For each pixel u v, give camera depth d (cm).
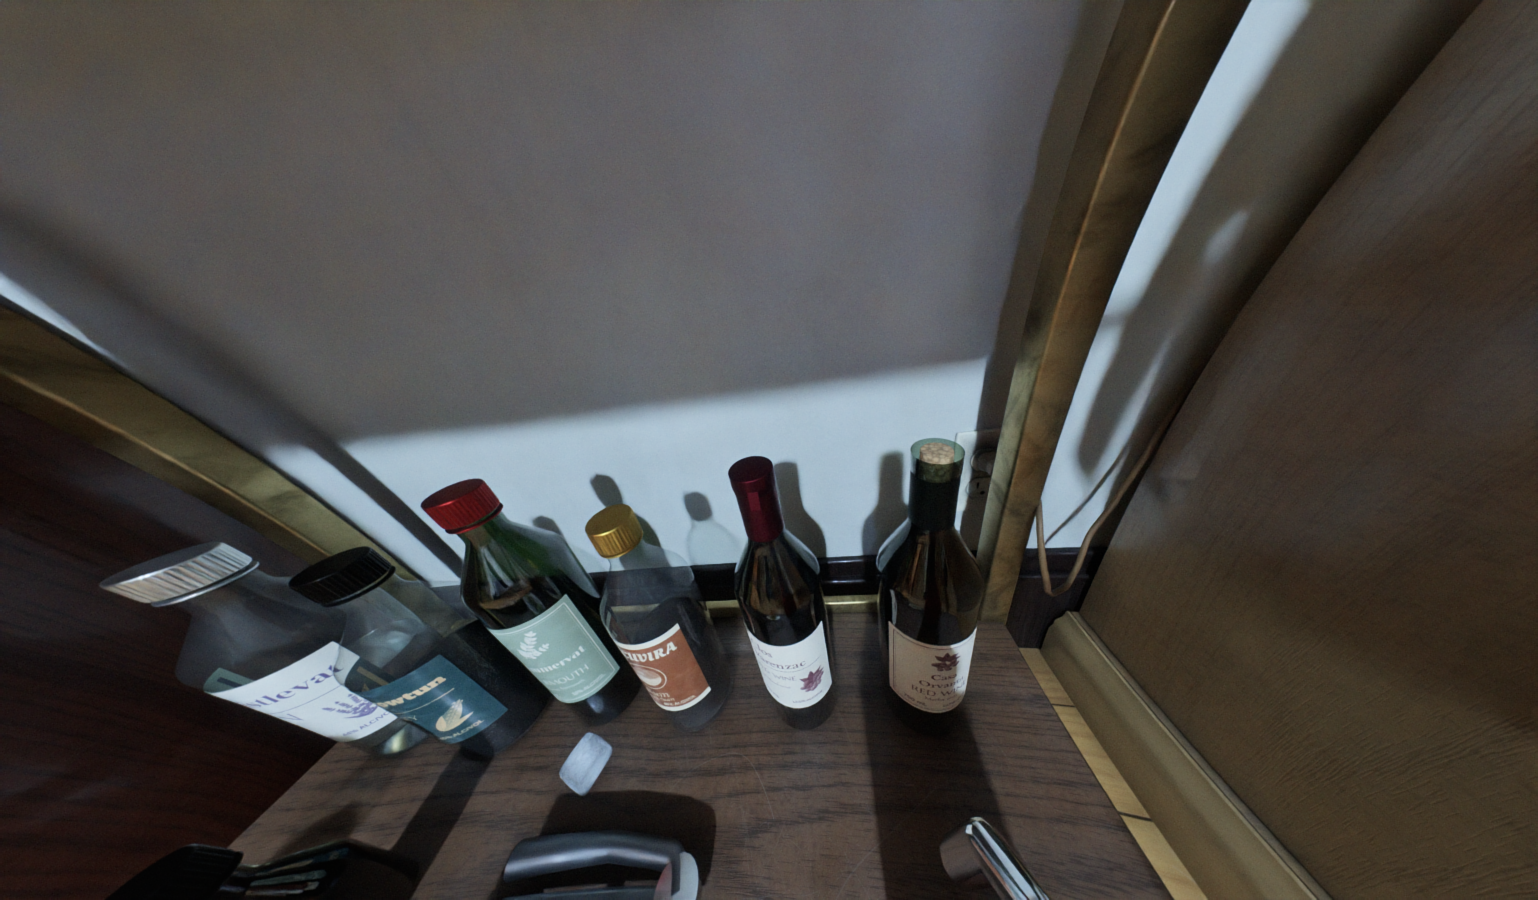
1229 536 29.7
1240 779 33.4
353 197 30.0
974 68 23.5
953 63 23.4
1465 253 21.1
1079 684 45.2
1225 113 24.5
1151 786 38.6
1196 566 32.2
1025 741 31.9
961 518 42.9
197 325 36.9
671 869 27.6
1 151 31.5
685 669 30.9
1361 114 24.7
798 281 30.1
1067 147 25.1
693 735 35.8
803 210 27.5
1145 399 33.7
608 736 37.3
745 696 37.8
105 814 38.4
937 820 28.9
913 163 25.7
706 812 31.3
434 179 28.8
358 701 36.3
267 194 30.7
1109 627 42.1
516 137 26.9
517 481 44.9
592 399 37.8
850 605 42.8
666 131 25.8
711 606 45.5
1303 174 25.9
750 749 34.1
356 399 40.0
